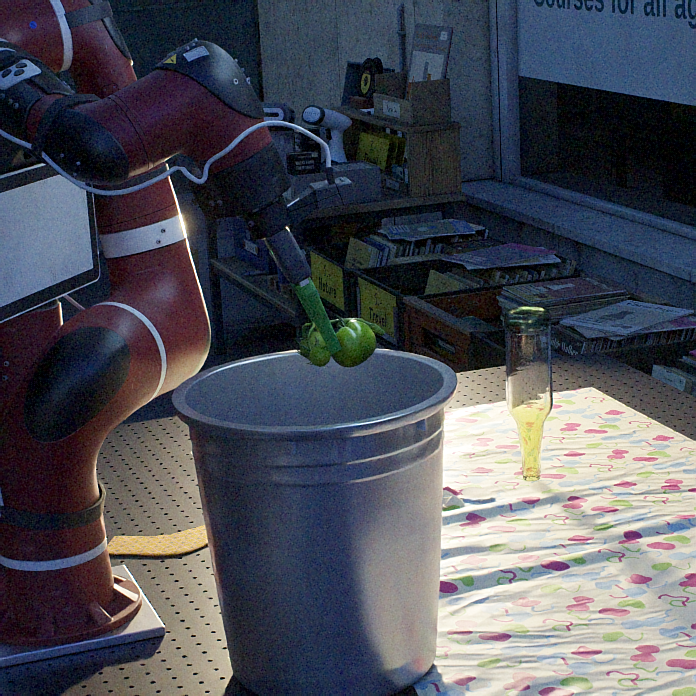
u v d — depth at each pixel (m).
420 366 1.923
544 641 1.966
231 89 1.720
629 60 5.789
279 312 5.922
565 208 6.147
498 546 2.259
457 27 6.657
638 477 2.493
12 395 1.987
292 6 8.341
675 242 5.462
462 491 2.463
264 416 1.985
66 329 1.977
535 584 2.129
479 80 6.741
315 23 8.052
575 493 2.433
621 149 7.341
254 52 8.977
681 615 2.015
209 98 1.711
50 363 1.944
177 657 1.978
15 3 2.010
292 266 1.735
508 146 6.683
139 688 1.905
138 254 2.089
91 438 1.968
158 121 1.693
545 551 2.232
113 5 8.636
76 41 2.034
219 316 6.769
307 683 1.815
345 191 1.782
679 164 6.972
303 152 5.709
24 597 2.025
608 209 5.996
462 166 6.799
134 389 1.975
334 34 7.822
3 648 1.998
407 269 5.136
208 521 1.836
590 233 5.678
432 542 1.837
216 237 6.690
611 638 1.964
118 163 1.683
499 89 6.688
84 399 1.933
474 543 2.265
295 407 1.997
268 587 1.788
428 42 5.824
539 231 6.044
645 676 1.865
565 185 6.448
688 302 5.140
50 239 1.990
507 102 6.637
